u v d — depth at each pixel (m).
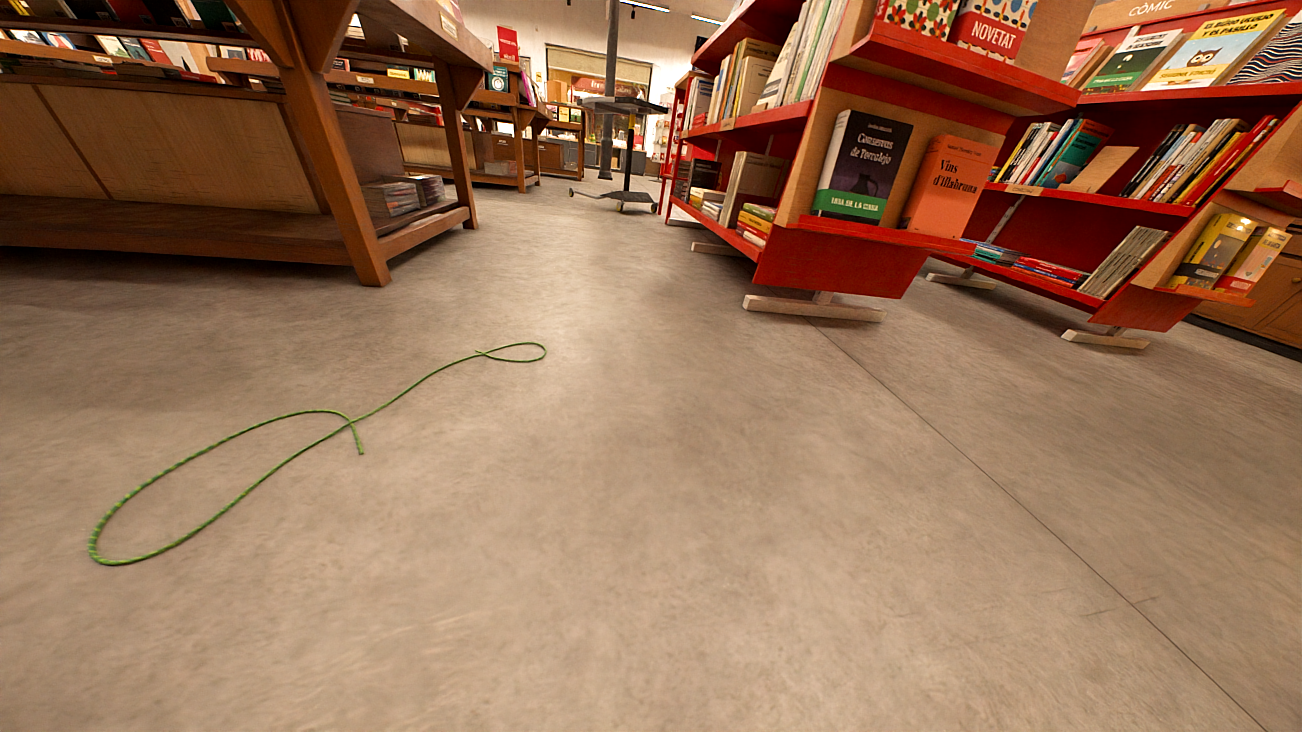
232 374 0.517
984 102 0.733
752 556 0.384
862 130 0.720
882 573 0.385
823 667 0.300
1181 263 1.061
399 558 0.331
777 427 0.592
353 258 0.809
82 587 0.264
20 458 0.345
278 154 0.863
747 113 1.190
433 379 0.577
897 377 0.822
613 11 4.254
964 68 0.614
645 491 0.442
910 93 0.734
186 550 0.304
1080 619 0.361
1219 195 0.960
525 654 0.282
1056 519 0.488
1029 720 0.279
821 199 0.784
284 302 0.733
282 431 0.439
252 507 0.349
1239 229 0.984
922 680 0.299
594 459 0.476
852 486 0.496
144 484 0.345
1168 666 0.324
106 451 0.373
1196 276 1.050
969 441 0.633
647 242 1.748
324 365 0.568
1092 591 0.392
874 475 0.522
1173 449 0.711
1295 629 0.369
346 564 0.319
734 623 0.323
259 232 0.767
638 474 0.464
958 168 0.785
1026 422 0.723
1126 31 1.293
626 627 0.309
